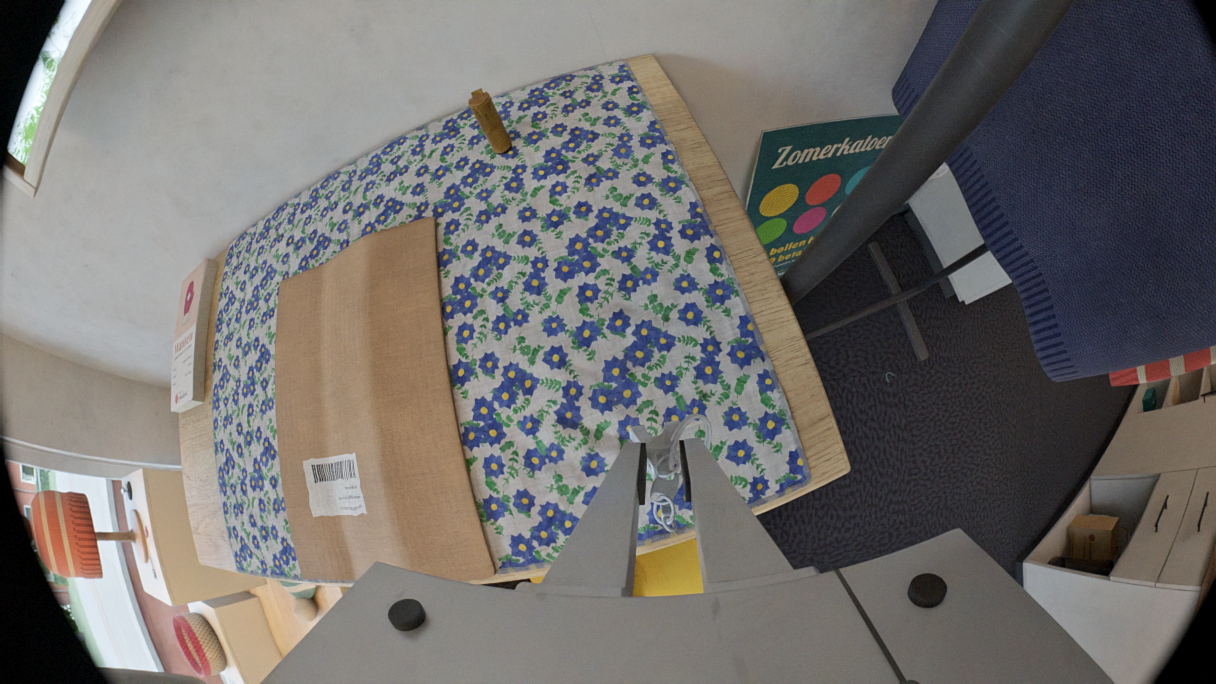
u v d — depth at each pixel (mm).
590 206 283
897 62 420
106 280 176
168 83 112
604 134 307
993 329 972
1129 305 118
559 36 306
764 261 262
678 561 838
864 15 330
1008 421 861
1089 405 801
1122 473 453
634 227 275
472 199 294
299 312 263
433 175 307
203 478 219
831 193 750
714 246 267
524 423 235
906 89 318
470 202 293
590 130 309
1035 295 241
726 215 275
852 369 979
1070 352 196
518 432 233
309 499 208
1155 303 87
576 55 334
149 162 148
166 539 229
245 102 196
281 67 194
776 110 501
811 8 321
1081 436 769
